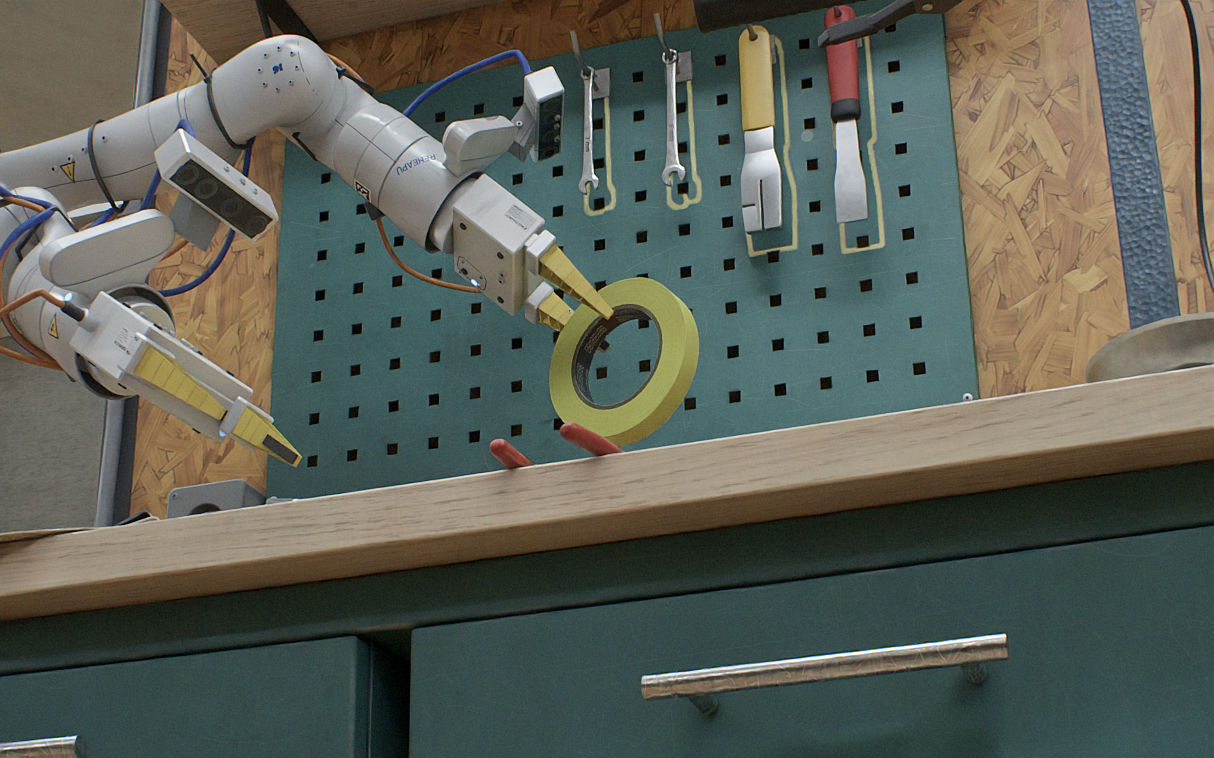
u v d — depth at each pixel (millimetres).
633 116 1754
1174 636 887
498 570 1013
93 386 1291
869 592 941
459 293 1745
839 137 1635
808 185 1673
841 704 925
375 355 1749
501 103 1805
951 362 1573
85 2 4292
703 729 942
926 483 938
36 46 4436
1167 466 923
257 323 1824
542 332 1703
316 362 1767
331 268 1799
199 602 1063
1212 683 874
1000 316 1592
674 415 1634
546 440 1664
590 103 1740
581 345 1542
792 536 969
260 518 1029
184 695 1040
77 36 4406
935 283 1602
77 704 1059
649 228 1707
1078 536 923
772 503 957
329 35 1911
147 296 1312
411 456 1700
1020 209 1621
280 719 1016
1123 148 1199
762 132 1669
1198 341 927
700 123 1729
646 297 1521
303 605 1042
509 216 1532
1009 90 1664
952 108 1675
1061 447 905
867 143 1669
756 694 940
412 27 1893
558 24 1838
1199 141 1342
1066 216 1605
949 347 1578
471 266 1589
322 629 1033
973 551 937
